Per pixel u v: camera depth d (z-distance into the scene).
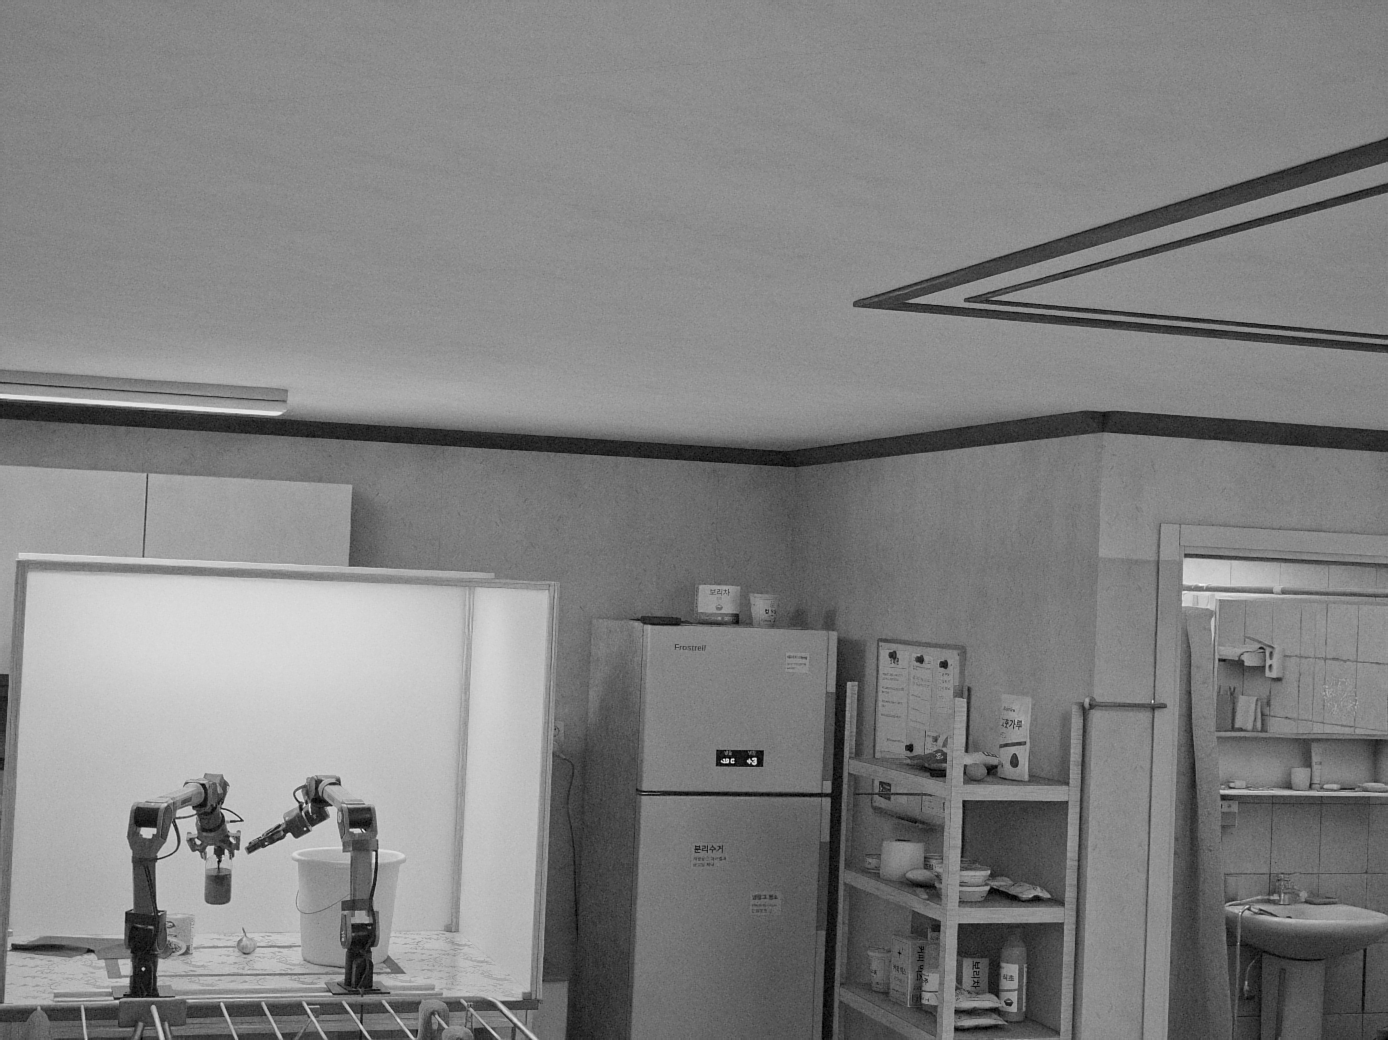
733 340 3.871
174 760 5.783
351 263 3.099
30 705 5.668
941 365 4.146
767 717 6.233
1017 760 5.042
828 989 6.506
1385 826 7.710
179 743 5.788
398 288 3.352
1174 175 2.207
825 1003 6.524
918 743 5.925
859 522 6.459
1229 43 1.679
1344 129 1.962
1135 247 2.666
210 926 5.805
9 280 3.458
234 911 5.826
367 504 6.591
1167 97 1.867
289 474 6.519
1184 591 7.474
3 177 2.512
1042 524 5.288
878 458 6.340
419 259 3.030
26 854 5.657
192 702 5.802
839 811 6.494
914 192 2.362
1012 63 1.771
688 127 2.074
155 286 3.455
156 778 5.767
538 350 4.186
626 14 1.669
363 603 5.955
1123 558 5.021
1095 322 3.359
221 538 6.139
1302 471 5.178
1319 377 4.072
